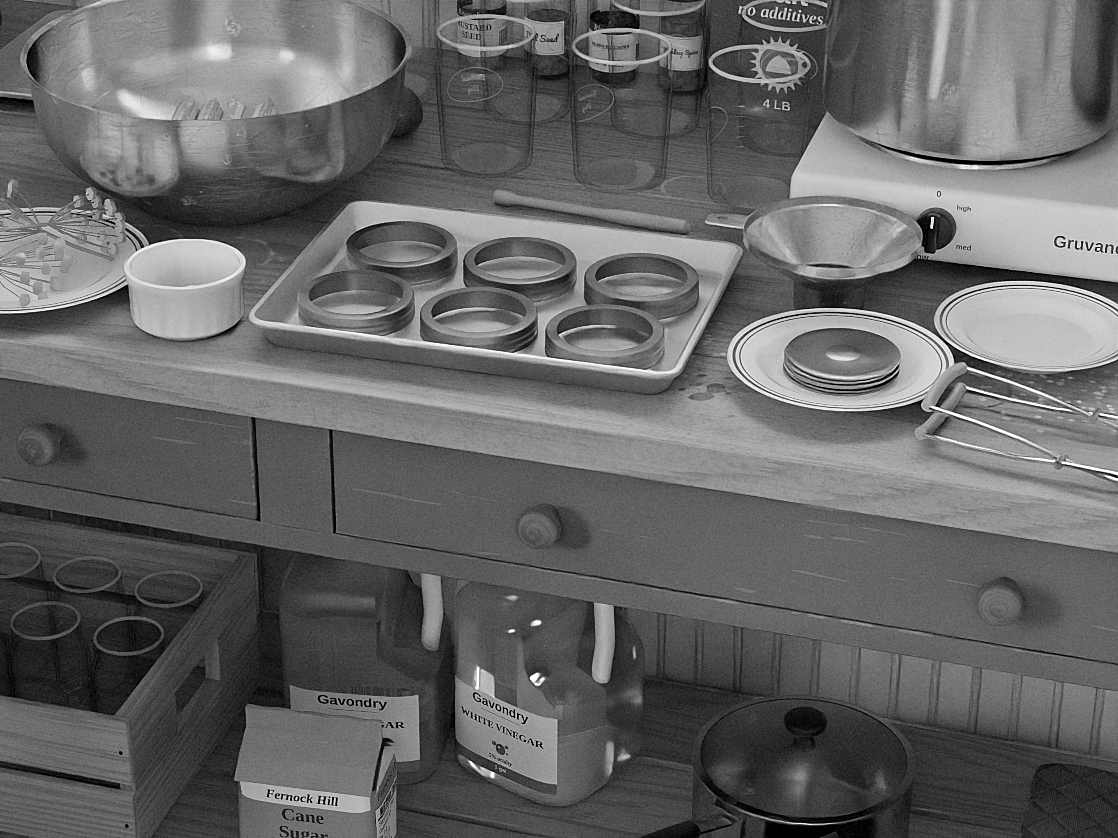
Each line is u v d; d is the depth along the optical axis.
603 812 2.572
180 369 1.990
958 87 2.090
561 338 1.985
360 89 2.331
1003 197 2.093
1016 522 1.837
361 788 2.360
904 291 2.109
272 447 2.046
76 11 2.299
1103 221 2.075
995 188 2.106
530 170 2.319
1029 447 1.886
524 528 1.972
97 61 2.325
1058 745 2.731
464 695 2.582
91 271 2.113
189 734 2.590
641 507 1.968
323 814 2.375
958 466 1.861
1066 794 2.586
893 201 2.115
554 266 2.142
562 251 2.121
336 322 2.015
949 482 1.841
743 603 1.981
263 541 2.089
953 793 2.602
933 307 2.083
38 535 2.758
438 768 2.634
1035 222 2.089
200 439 2.061
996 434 1.902
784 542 1.945
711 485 1.896
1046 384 1.970
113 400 2.069
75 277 2.103
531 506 1.974
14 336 2.032
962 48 2.075
